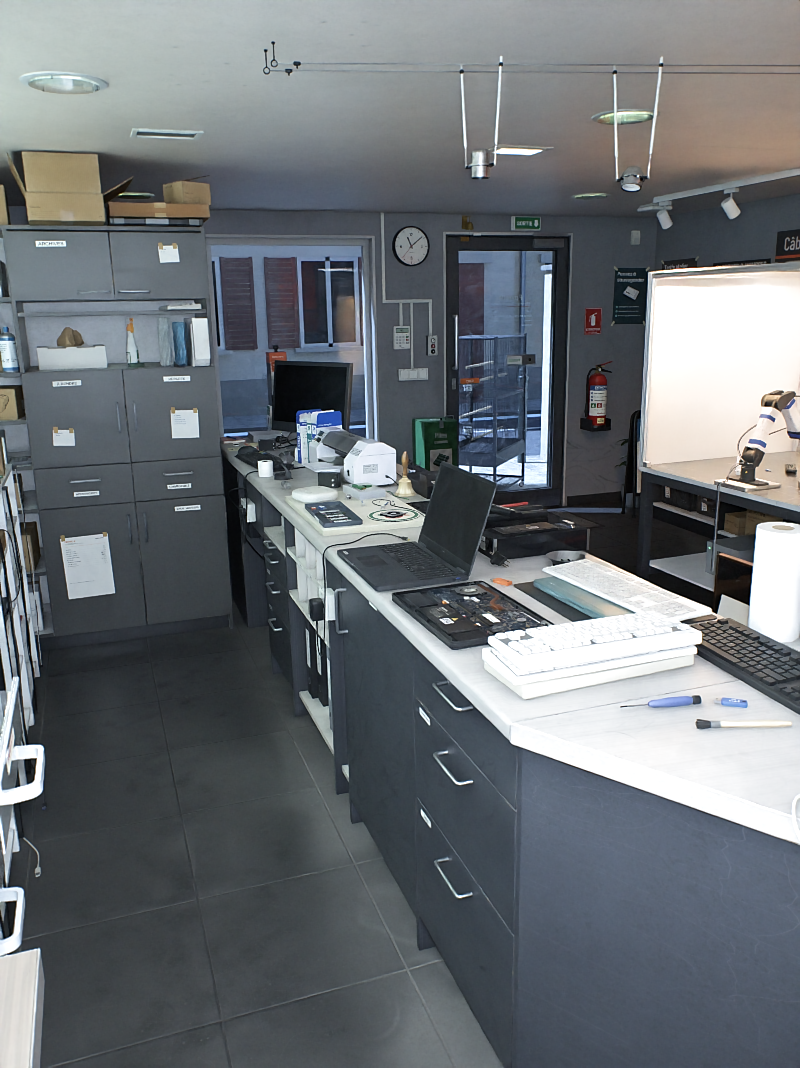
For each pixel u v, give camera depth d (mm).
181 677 3868
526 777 1502
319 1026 1969
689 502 6215
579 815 1447
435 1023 1971
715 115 3086
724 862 1293
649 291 4274
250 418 13182
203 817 2792
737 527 5670
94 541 4105
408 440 6446
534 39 2166
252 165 3955
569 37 2155
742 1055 1343
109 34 2064
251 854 2597
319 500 3009
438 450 6214
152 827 2743
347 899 2391
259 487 3469
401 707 2123
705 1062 1389
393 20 2003
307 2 1875
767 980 1289
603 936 1467
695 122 3199
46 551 4044
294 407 4288
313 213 5835
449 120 3084
